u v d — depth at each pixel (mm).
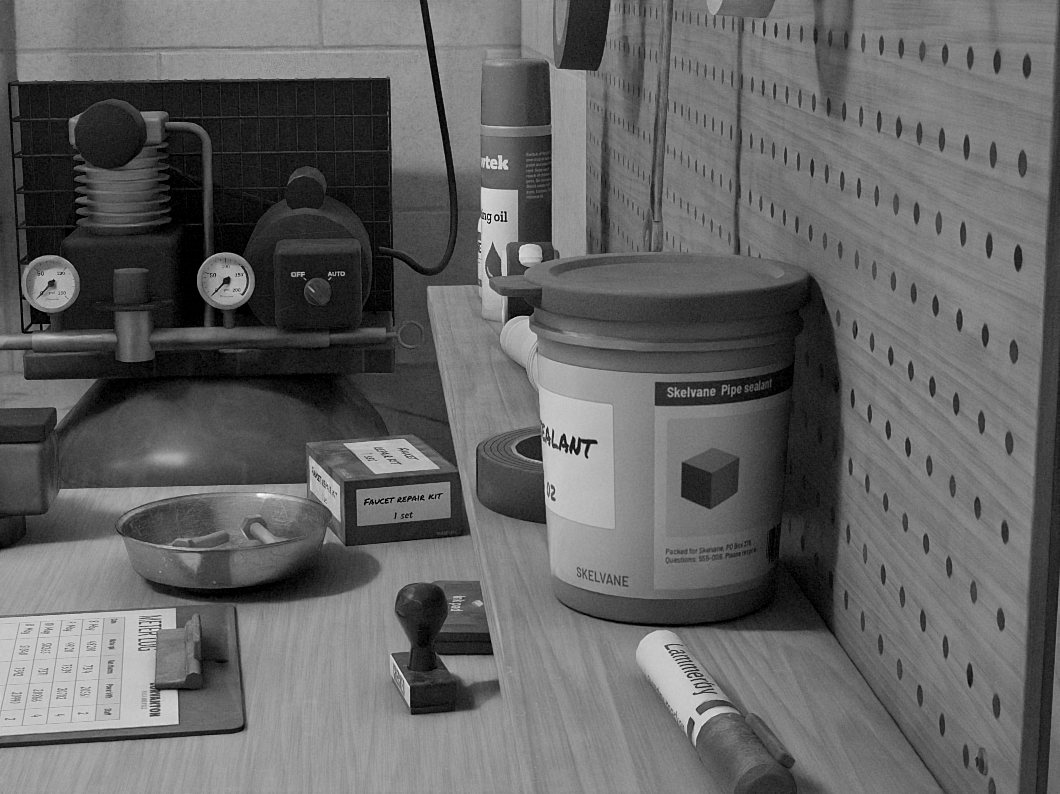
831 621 770
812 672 723
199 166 2396
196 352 2168
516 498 925
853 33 716
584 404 762
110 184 2209
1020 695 545
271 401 2172
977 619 582
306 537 1357
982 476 575
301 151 2344
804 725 673
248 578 1343
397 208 2562
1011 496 549
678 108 1122
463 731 1118
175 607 1328
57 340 2103
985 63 564
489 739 1106
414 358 2605
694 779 628
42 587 1383
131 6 2484
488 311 1456
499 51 2530
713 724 626
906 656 662
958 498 599
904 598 661
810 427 801
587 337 751
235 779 1052
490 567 853
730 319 740
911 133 642
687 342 741
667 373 746
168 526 1447
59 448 2209
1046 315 521
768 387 764
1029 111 527
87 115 2116
